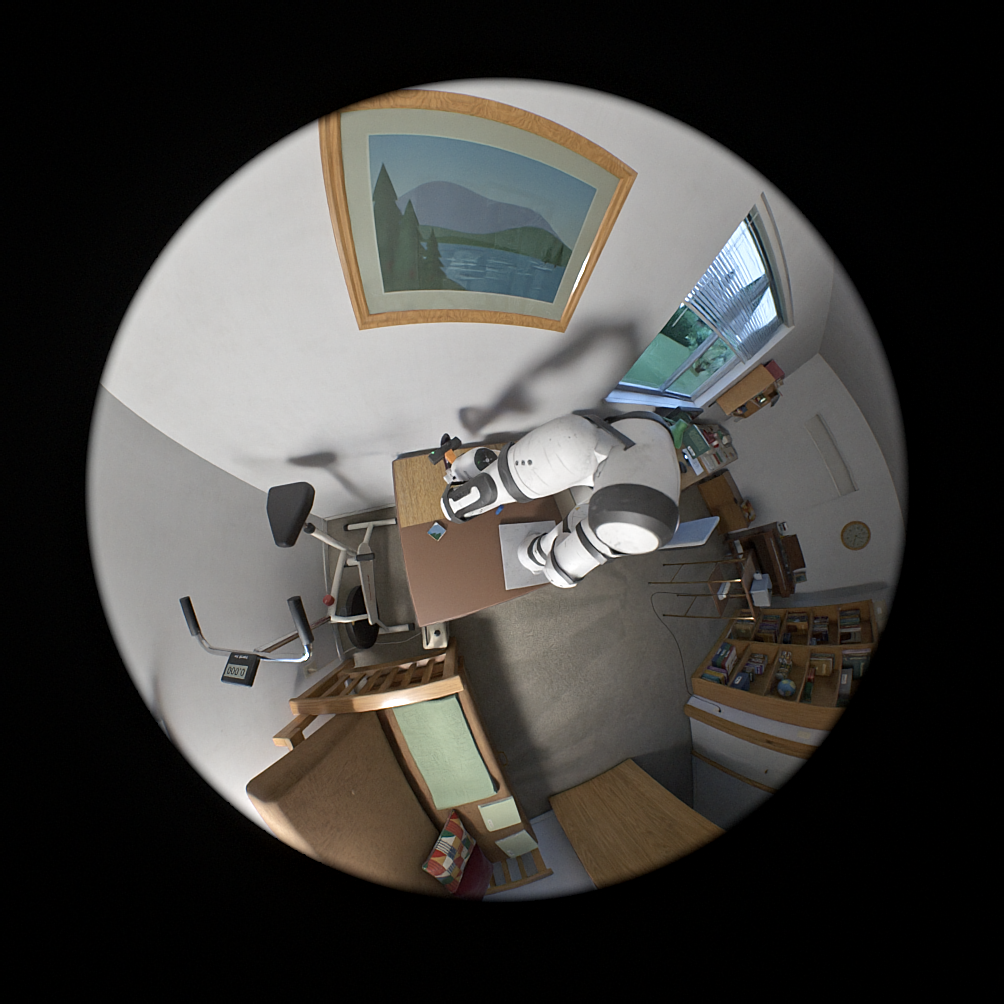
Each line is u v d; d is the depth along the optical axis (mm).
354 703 504
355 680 698
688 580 1716
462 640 1177
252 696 285
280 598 653
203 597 280
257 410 385
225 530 446
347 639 1002
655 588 1601
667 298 418
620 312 476
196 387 209
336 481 906
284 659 260
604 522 182
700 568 1820
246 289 148
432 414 737
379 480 1056
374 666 851
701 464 1394
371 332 377
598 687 1152
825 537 825
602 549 334
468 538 793
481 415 835
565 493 1001
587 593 1473
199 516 337
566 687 1131
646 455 178
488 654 1166
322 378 423
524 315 449
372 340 397
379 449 815
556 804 579
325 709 452
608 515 176
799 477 1153
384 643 1053
